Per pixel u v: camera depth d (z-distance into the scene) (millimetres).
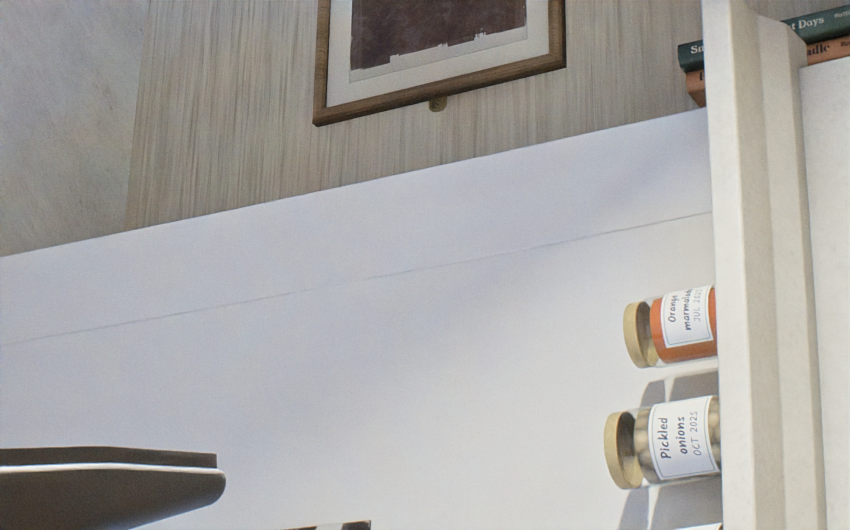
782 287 1873
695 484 1893
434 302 2154
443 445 2064
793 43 2033
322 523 2097
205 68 3137
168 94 3153
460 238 2174
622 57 2732
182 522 2192
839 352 1858
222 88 3098
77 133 3027
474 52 2859
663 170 2078
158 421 2276
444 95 2860
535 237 2124
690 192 2048
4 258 2525
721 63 1934
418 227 2211
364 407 2138
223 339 2282
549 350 2050
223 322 2293
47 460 116
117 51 3169
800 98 2007
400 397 2120
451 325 2128
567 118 2734
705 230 2018
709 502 1877
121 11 3205
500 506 1995
